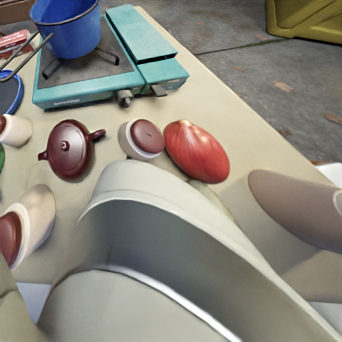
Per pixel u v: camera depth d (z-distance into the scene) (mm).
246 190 168
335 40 774
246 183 171
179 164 173
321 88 683
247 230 150
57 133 228
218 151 155
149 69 244
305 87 703
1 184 240
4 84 408
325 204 114
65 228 186
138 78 238
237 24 1076
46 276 164
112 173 73
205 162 153
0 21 846
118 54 286
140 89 250
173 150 177
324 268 127
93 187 206
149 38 279
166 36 371
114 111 274
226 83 813
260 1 1174
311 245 136
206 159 153
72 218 190
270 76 777
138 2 1682
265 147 188
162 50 250
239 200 164
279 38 912
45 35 231
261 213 155
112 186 63
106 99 295
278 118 651
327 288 121
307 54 803
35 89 283
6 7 774
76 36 217
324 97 658
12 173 247
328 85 684
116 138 241
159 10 1463
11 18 821
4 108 347
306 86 704
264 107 692
